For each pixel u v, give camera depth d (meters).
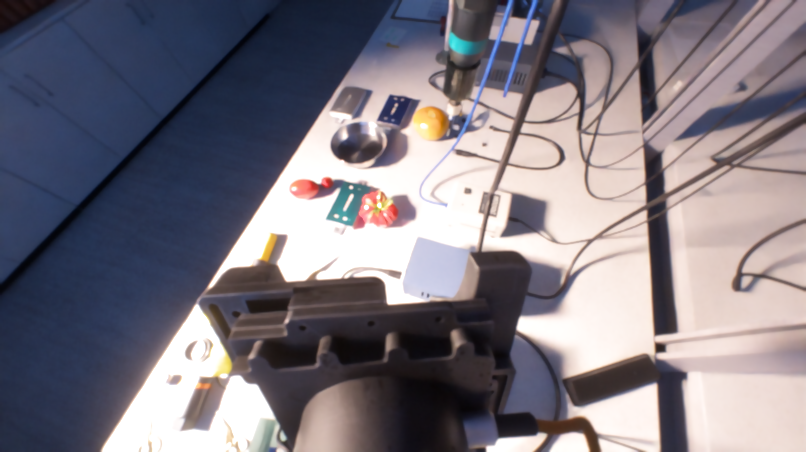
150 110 1.886
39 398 1.269
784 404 0.472
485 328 0.085
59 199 1.578
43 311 1.451
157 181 1.813
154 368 1.306
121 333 1.385
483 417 0.096
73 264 1.567
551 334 0.536
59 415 1.235
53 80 1.438
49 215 1.557
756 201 0.647
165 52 1.879
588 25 0.987
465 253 0.521
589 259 0.601
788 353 0.334
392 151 0.760
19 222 1.457
